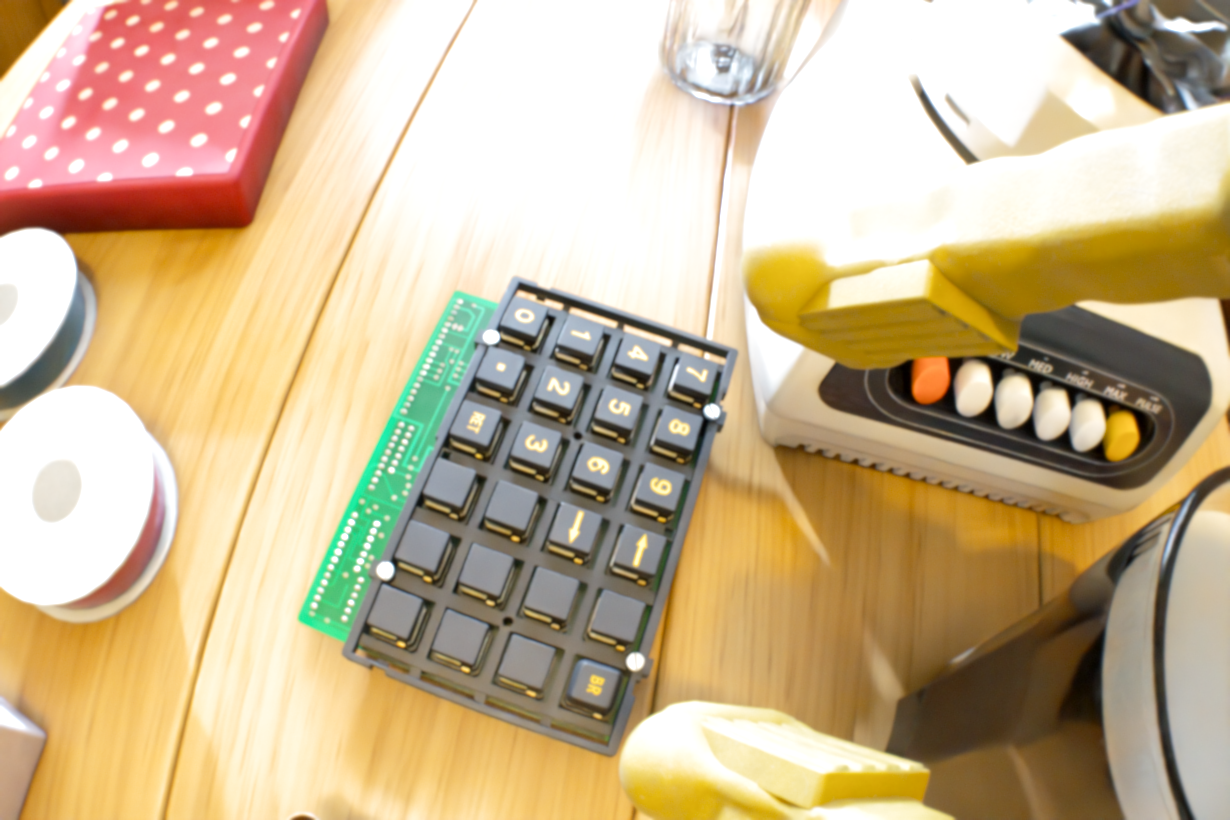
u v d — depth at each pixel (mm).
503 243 301
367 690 221
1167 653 126
